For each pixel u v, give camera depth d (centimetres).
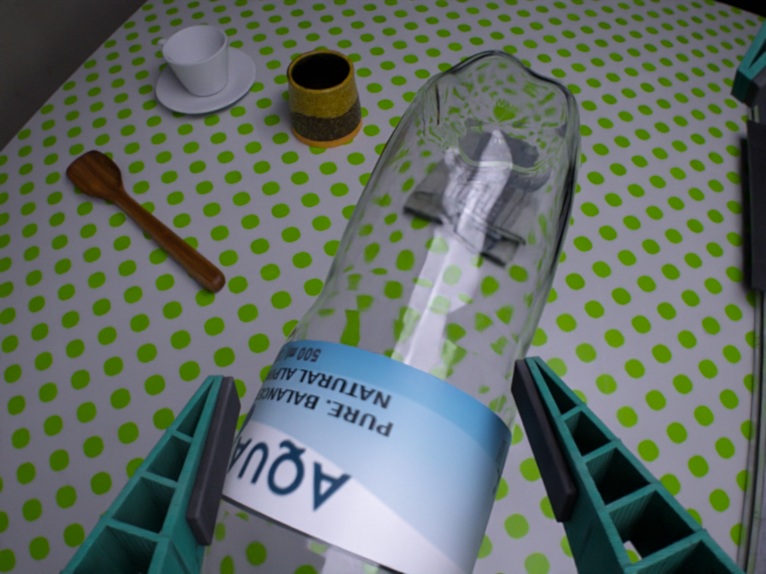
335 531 8.4
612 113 71.0
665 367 52.5
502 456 10.7
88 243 60.1
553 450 8.2
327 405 9.5
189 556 7.3
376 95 72.2
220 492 8.5
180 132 69.0
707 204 63.2
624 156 66.9
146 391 51.2
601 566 6.6
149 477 7.6
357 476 8.8
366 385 9.6
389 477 8.9
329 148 67.2
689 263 58.8
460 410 9.8
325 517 8.5
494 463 10.3
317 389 9.8
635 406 50.5
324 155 66.6
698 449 48.2
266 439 9.7
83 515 45.1
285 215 62.0
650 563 6.0
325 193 63.6
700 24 83.1
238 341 54.0
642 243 60.1
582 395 51.1
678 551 6.2
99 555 6.7
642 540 7.5
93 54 78.4
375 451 9.0
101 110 71.6
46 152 67.7
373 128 69.0
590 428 8.5
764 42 7.6
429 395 9.7
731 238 60.6
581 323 55.0
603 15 83.1
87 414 49.9
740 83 7.8
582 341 54.0
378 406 9.4
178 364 52.7
